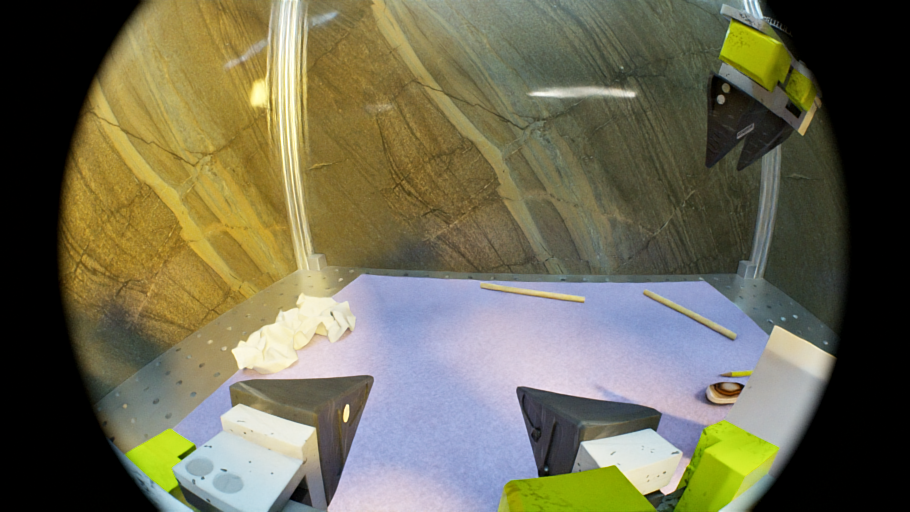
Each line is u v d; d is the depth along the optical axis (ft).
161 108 0.893
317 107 1.915
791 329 0.775
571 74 1.495
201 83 1.126
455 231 1.986
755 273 1.401
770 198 1.213
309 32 1.722
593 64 1.438
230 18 1.150
